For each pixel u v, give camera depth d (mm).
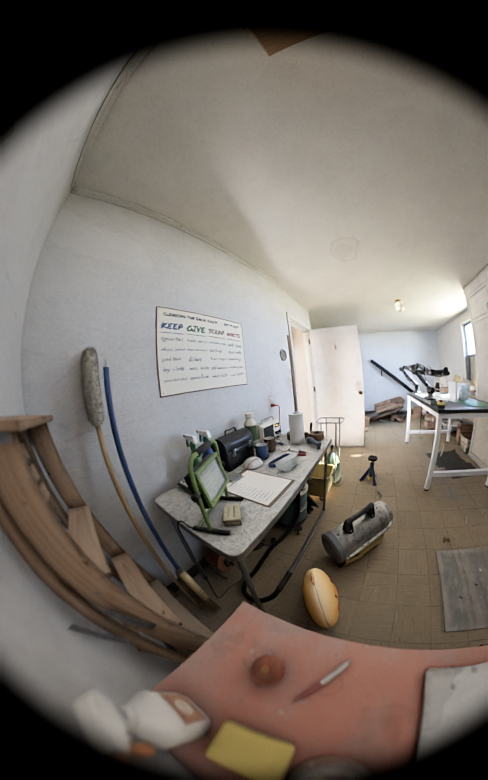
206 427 1075
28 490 90
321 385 2892
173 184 358
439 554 577
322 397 2922
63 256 236
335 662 88
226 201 587
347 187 446
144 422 729
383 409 3956
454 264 785
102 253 391
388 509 891
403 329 3740
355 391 2673
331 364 2757
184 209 570
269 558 1013
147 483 711
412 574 557
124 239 455
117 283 516
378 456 2314
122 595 154
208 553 878
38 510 96
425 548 690
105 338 531
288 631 177
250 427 1251
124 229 427
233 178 416
